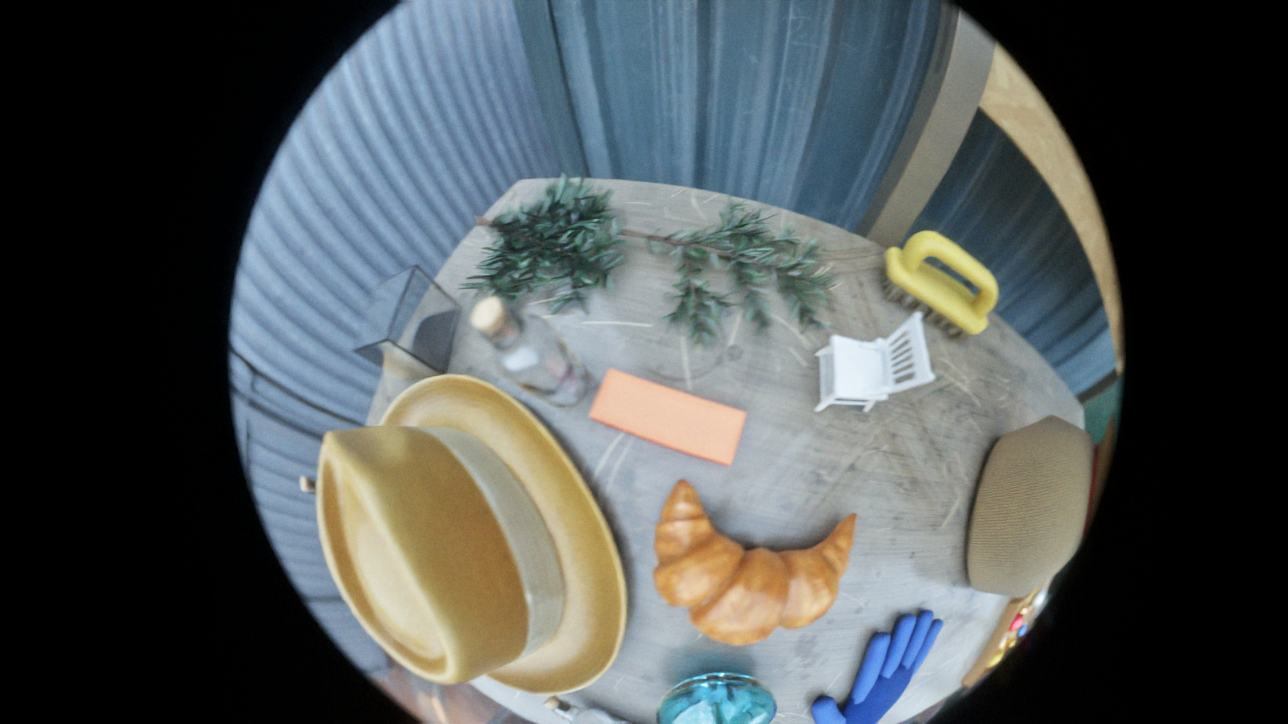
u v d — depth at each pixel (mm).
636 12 185
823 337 206
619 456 174
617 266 239
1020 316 318
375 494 58
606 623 116
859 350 162
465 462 129
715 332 209
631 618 125
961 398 176
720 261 238
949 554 115
